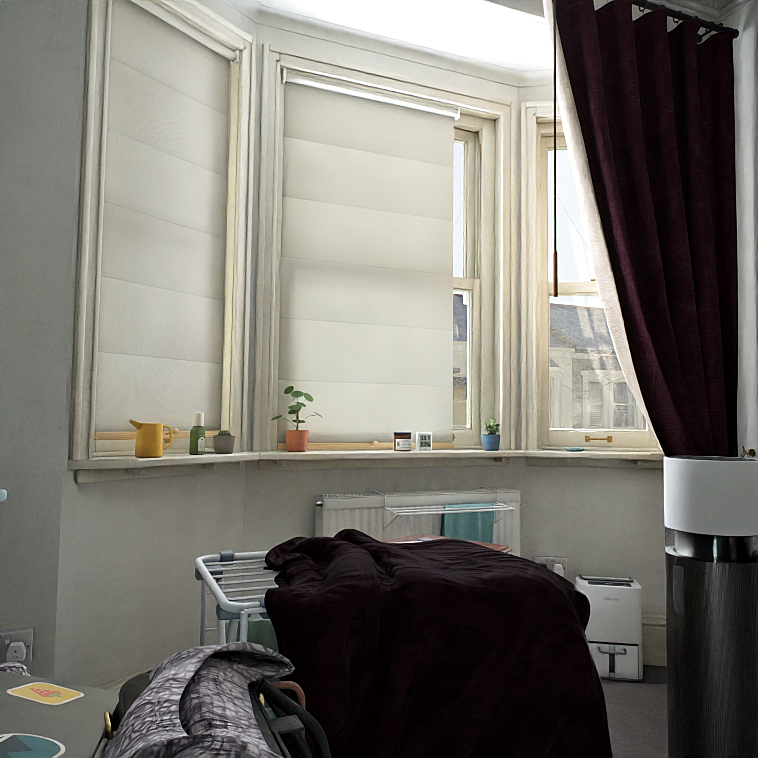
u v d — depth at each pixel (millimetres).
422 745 976
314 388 2706
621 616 2688
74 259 1998
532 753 1000
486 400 3046
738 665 1659
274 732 453
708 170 2911
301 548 1245
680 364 2640
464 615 1028
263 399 2584
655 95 2729
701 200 2761
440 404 2928
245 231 2570
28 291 1941
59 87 2003
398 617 982
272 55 2673
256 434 2558
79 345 1981
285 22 2703
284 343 2669
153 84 2285
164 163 2313
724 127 2856
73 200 2001
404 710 953
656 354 2695
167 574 2248
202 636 1309
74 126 2014
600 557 2951
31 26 1982
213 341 2473
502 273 3042
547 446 3070
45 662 1908
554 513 2998
